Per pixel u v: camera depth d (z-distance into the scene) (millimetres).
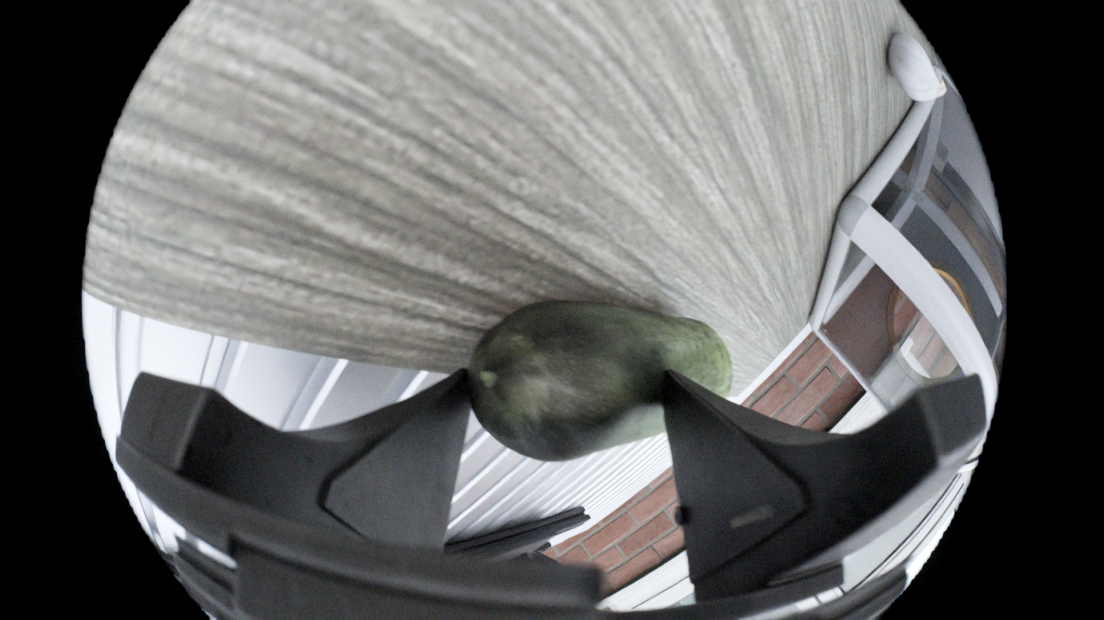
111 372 66
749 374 497
